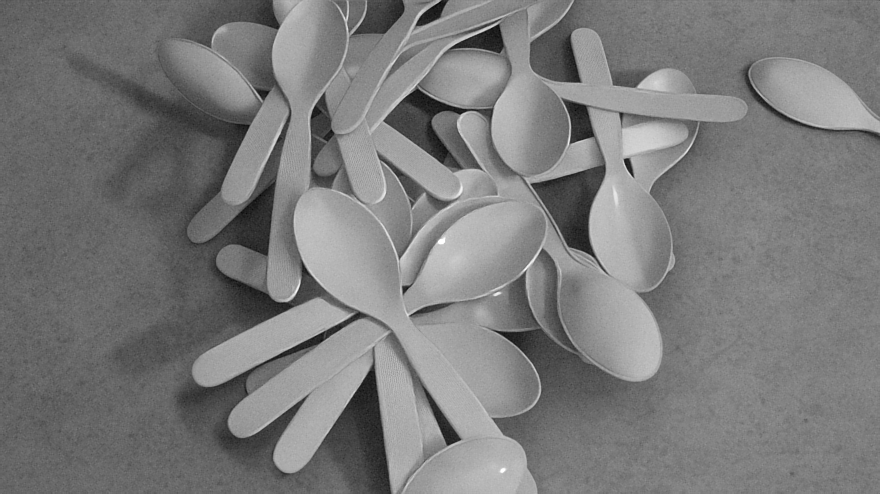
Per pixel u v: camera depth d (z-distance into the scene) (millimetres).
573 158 561
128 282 546
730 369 525
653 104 569
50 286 546
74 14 618
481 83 574
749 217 560
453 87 575
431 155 577
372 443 511
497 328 518
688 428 513
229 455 509
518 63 576
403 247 523
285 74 559
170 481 503
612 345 488
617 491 500
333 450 509
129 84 597
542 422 515
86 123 587
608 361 487
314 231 513
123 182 571
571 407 518
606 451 508
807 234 556
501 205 522
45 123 587
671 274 547
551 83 579
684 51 604
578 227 558
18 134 584
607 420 515
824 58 602
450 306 523
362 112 536
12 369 527
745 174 571
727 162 574
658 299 541
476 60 580
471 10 579
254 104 556
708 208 562
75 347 532
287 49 567
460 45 607
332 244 514
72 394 521
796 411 516
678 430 513
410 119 586
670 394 520
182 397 521
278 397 498
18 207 565
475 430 496
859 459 506
